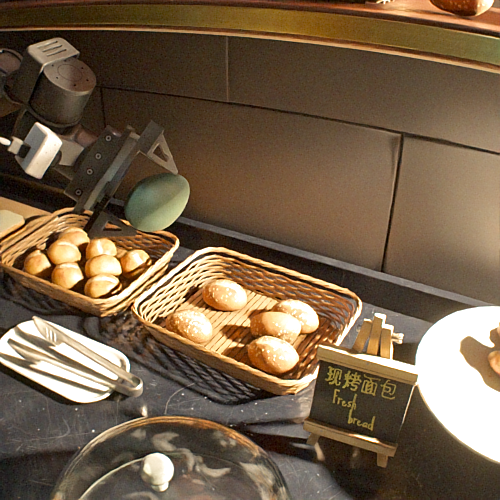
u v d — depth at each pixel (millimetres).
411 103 723
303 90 798
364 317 876
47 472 609
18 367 758
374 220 851
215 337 830
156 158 533
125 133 512
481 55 397
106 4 559
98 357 754
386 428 597
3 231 1046
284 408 711
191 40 849
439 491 582
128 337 836
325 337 827
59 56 469
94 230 543
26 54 451
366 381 589
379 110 753
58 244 955
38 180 1219
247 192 951
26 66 458
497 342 668
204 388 744
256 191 940
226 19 497
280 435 670
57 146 398
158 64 905
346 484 601
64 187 1180
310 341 821
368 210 847
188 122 939
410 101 722
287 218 936
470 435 539
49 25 616
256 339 776
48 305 904
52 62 460
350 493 589
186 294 934
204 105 904
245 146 905
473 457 621
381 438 604
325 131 816
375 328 568
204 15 506
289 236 953
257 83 830
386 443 594
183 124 947
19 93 479
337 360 584
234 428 681
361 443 606
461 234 781
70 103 475
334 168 841
